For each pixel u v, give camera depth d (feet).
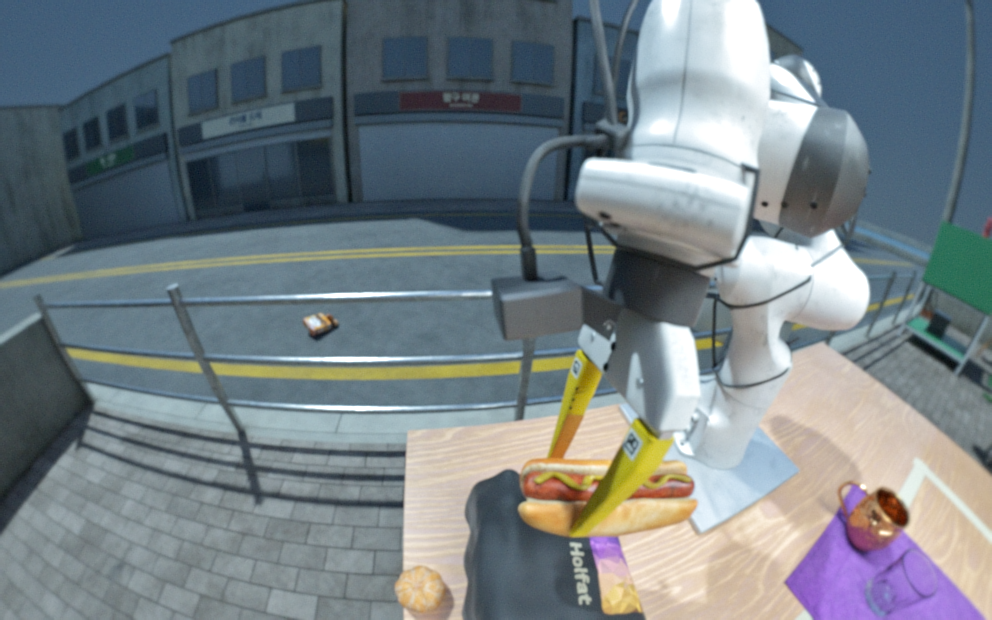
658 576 0.867
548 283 0.495
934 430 0.852
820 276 0.834
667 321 0.456
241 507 3.006
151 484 2.759
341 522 3.178
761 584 0.680
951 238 3.700
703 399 1.413
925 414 2.919
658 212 0.294
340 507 3.380
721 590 0.727
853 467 0.997
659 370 0.434
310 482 3.654
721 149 0.350
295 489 3.495
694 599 0.731
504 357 4.057
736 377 1.195
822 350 2.217
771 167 0.461
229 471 3.473
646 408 0.440
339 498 3.505
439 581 0.858
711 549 0.914
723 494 1.127
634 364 0.501
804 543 0.757
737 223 0.245
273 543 2.683
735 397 1.197
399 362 3.891
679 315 0.452
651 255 0.448
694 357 0.434
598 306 0.497
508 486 1.022
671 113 0.391
